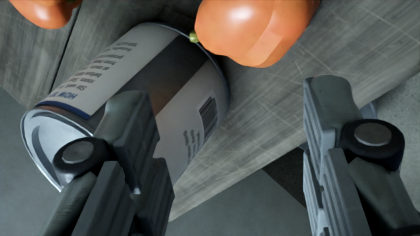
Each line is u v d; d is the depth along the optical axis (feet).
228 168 1.510
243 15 0.768
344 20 0.928
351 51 0.969
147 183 0.432
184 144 1.076
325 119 0.333
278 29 0.776
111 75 1.021
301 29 0.781
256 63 0.865
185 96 1.083
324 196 0.323
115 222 0.309
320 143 0.331
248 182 3.630
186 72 1.112
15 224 2.551
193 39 1.008
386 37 0.903
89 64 1.103
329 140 0.326
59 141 1.048
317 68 1.048
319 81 0.376
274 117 1.233
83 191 0.299
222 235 3.261
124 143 0.346
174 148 1.039
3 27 1.674
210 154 1.510
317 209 0.381
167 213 0.459
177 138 1.047
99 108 0.944
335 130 0.322
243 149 1.399
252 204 3.543
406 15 0.849
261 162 1.395
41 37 1.578
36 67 1.740
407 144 4.174
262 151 1.357
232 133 1.375
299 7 0.752
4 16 1.617
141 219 0.399
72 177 0.321
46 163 1.159
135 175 0.367
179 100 1.066
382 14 0.874
